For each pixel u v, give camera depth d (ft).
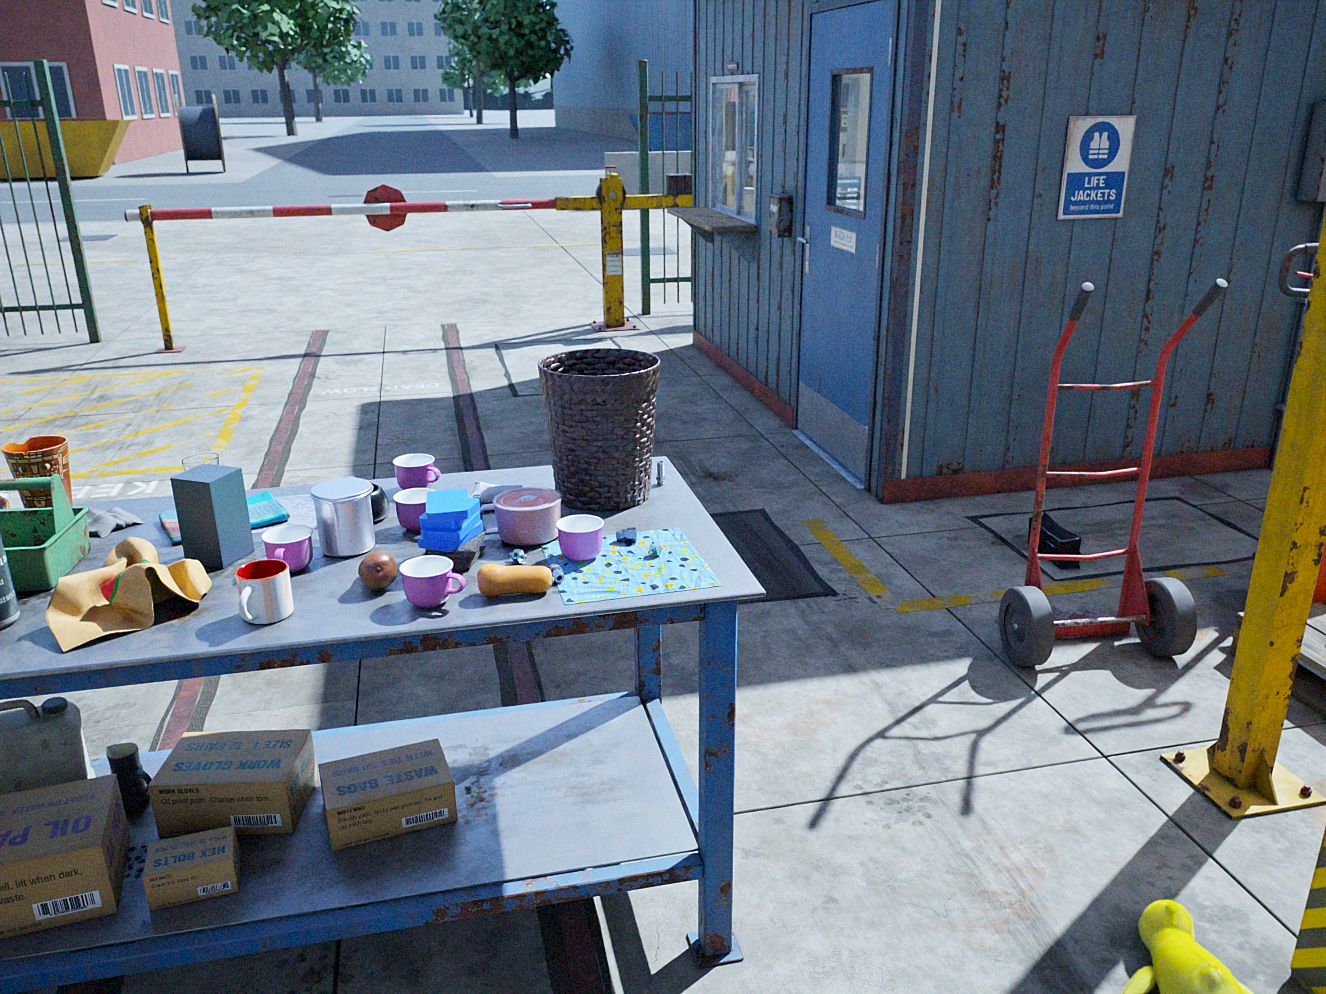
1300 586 8.449
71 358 24.722
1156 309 15.534
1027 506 15.454
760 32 19.086
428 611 6.104
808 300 17.883
